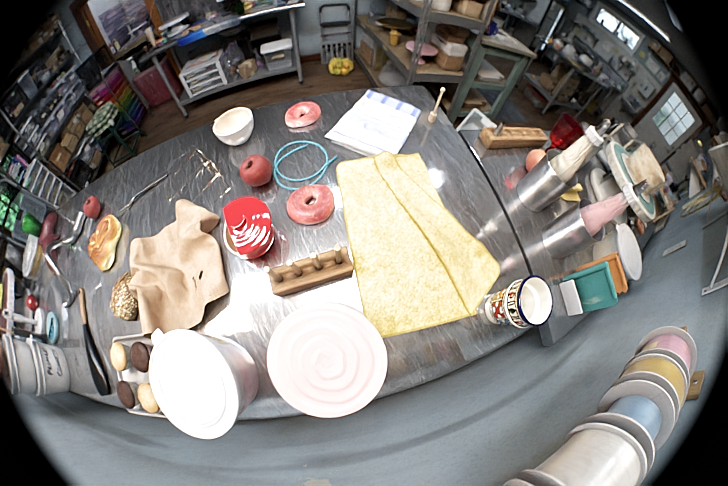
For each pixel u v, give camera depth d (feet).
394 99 1.867
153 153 1.656
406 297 1.290
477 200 1.577
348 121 1.723
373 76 6.342
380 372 0.842
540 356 1.260
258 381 1.059
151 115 6.271
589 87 6.578
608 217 0.914
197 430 0.636
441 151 1.734
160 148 1.679
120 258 1.248
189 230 1.218
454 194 1.582
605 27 4.472
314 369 0.839
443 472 0.568
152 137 5.742
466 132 1.856
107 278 1.169
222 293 1.184
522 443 0.529
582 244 1.133
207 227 1.337
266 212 1.202
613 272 1.009
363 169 1.607
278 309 1.235
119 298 1.016
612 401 0.244
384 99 1.864
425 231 1.399
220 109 6.148
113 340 0.955
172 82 6.017
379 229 1.438
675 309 0.398
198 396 0.709
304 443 1.094
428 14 2.794
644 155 1.020
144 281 1.033
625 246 1.116
